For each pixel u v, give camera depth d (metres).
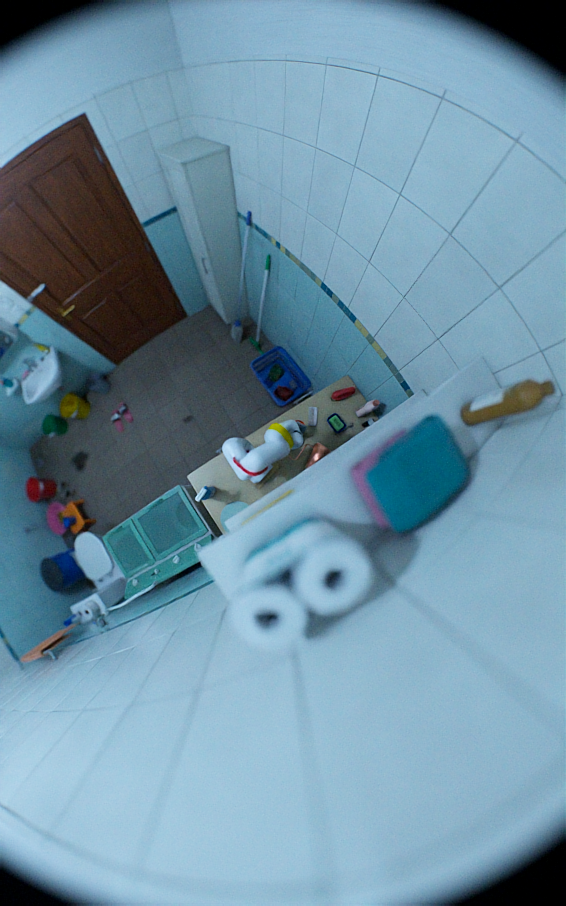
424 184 0.288
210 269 1.468
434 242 0.406
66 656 0.710
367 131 0.247
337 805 0.060
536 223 0.150
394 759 0.082
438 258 0.434
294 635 0.273
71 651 0.763
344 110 0.216
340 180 0.458
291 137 0.399
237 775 0.116
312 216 0.694
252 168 0.657
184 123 0.512
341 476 0.485
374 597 0.318
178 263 1.596
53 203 0.582
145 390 2.274
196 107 0.413
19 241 0.626
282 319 1.690
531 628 0.103
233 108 0.362
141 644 0.581
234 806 0.078
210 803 0.083
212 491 1.233
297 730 0.157
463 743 0.063
